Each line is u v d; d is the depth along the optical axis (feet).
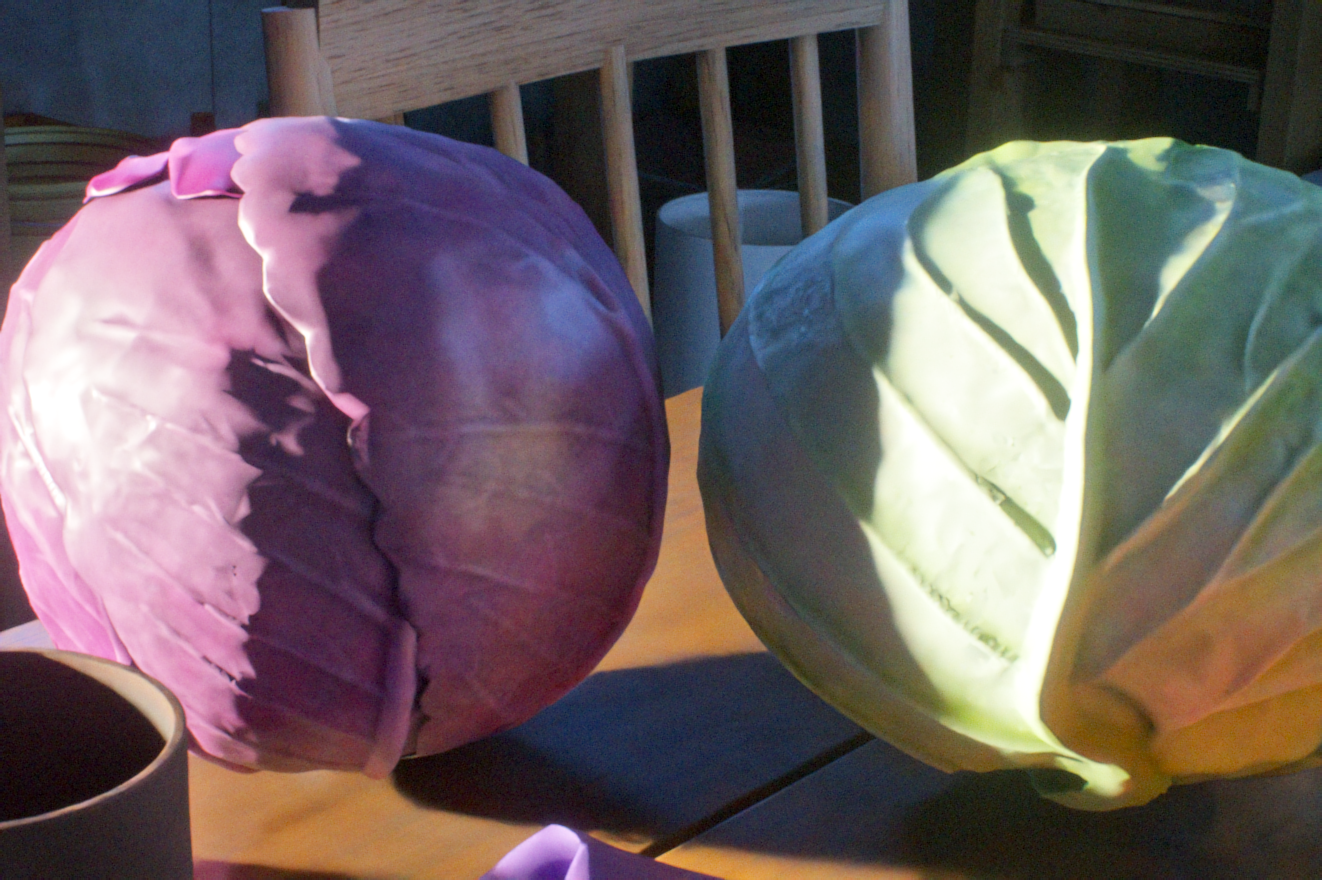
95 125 9.781
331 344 1.717
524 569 1.782
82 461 1.758
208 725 1.827
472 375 1.743
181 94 10.062
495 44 3.489
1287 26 8.762
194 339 1.726
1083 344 1.685
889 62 4.073
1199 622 1.663
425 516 1.723
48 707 1.548
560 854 1.779
